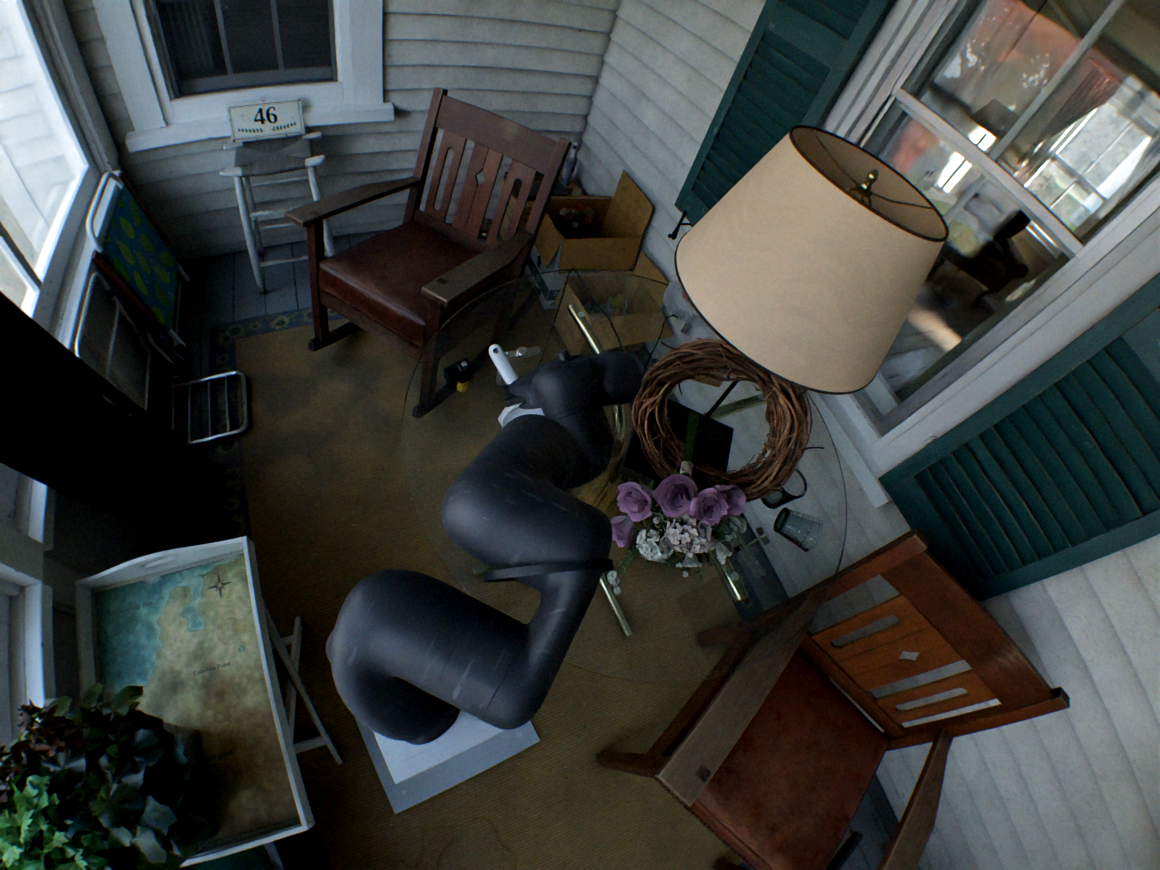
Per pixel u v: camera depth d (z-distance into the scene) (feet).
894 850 2.687
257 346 5.905
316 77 5.157
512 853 3.856
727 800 3.154
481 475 1.213
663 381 2.884
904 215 1.947
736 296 1.893
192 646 2.884
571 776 4.341
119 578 2.894
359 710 1.103
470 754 4.209
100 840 1.466
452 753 2.539
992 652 2.795
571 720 4.625
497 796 4.099
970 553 3.516
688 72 5.070
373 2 4.529
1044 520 2.891
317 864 3.399
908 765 4.489
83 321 3.325
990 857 3.554
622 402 2.080
